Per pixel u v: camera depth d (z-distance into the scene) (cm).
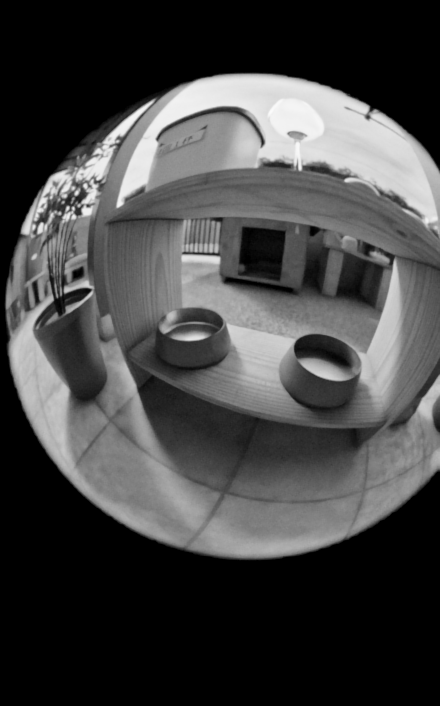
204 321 43.8
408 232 8.1
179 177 15.2
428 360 11.8
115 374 35.5
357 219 14.0
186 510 8.3
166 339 28.3
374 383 27.4
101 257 37.4
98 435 15.5
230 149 13.7
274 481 18.0
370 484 9.2
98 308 41.9
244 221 103.4
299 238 98.3
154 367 28.3
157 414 29.3
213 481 17.2
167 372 28.0
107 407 24.5
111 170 18.9
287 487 16.2
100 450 12.0
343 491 11.2
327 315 90.3
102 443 14.2
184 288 109.0
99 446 12.8
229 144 12.9
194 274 146.5
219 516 8.6
